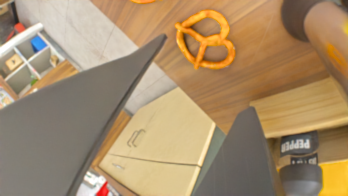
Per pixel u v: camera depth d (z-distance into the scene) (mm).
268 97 132
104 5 133
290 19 67
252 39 104
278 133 100
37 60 1524
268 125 111
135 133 1101
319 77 95
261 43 102
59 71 1600
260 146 65
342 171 296
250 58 116
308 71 97
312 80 100
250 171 62
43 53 1553
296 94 108
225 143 85
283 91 122
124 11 131
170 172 470
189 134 563
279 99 120
